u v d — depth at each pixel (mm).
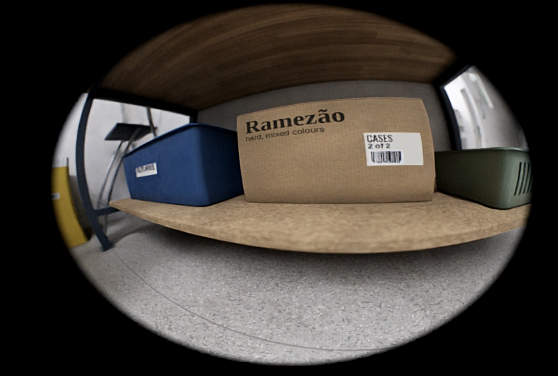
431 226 124
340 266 312
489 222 86
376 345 64
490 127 685
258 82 564
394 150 216
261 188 303
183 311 140
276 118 263
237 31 191
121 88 274
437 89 398
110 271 177
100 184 542
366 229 149
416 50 213
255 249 427
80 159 223
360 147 233
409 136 202
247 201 321
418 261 259
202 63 328
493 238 203
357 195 251
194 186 277
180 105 650
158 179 314
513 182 77
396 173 223
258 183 303
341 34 219
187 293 198
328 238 139
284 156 275
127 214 714
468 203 160
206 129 277
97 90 182
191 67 334
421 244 109
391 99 194
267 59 377
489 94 535
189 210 265
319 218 199
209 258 360
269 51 324
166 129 943
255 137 284
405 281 205
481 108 662
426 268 223
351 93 577
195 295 197
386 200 237
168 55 217
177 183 292
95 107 374
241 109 740
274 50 320
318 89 612
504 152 82
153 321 84
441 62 226
